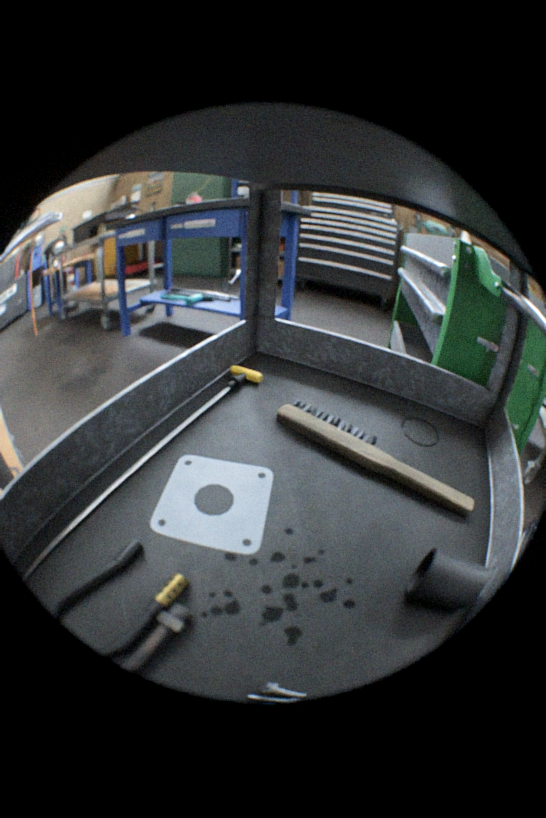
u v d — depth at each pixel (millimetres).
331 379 475
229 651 143
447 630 114
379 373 449
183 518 253
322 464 320
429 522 246
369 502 275
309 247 2609
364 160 127
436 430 374
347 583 200
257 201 378
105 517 238
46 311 2777
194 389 417
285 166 196
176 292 1886
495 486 260
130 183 3509
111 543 215
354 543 235
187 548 226
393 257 2235
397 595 181
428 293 527
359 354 452
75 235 1654
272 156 159
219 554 225
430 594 151
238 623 168
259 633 161
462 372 405
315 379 473
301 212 1233
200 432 356
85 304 2712
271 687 98
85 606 144
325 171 197
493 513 231
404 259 852
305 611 179
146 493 272
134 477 287
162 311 2255
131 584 184
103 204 3743
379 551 225
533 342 286
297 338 495
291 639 155
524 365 325
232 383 425
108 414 281
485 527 220
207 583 199
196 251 3271
